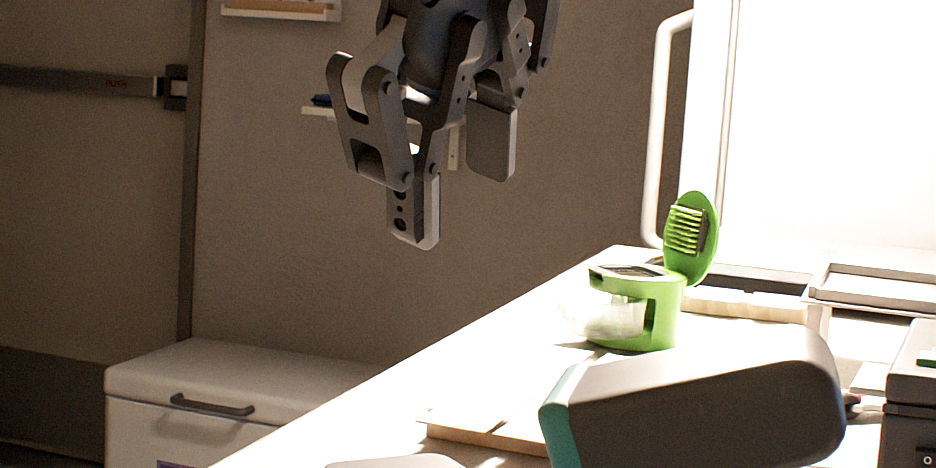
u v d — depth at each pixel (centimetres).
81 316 354.3
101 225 349.3
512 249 299.7
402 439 92.2
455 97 53.7
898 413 77.9
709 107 189.5
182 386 273.2
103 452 356.8
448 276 305.1
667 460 44.8
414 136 304.0
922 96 180.1
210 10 316.5
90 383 355.6
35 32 349.6
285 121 313.5
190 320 326.5
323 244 313.8
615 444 45.1
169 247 343.5
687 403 44.4
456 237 303.5
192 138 320.2
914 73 180.1
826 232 186.3
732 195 189.8
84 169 349.1
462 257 303.5
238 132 317.6
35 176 354.3
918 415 77.1
